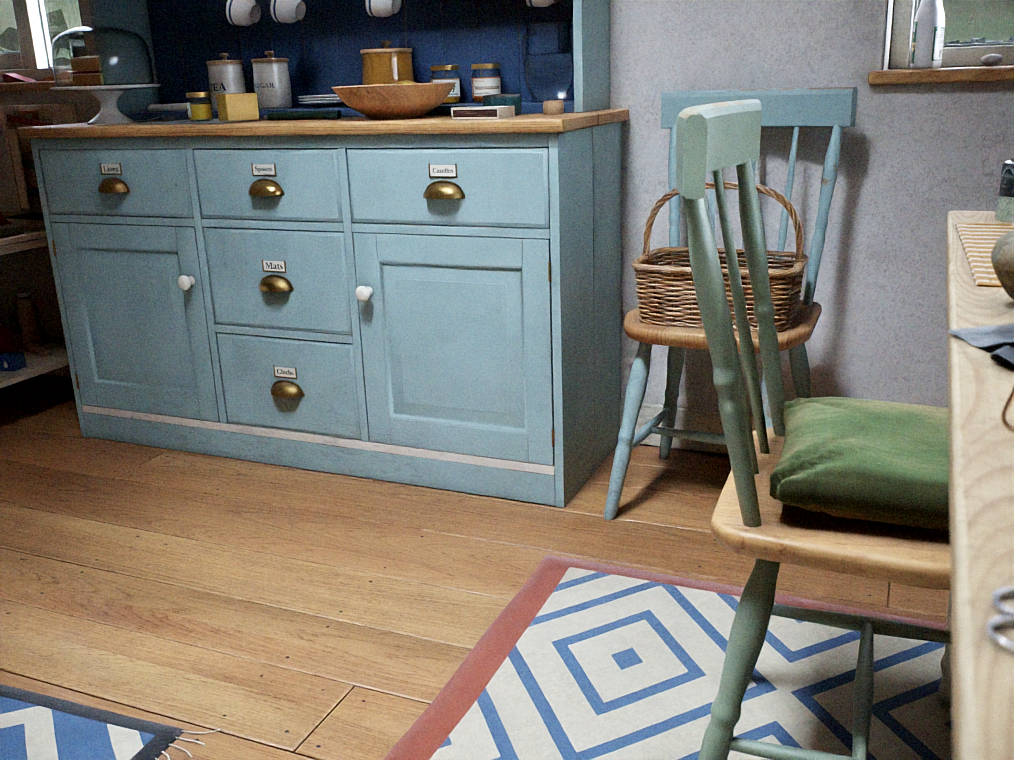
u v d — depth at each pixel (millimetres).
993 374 672
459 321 2238
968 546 436
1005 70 2046
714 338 1064
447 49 2534
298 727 1532
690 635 1733
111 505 2373
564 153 2062
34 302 3424
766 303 1377
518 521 2211
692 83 2328
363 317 2337
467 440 2321
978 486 497
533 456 2261
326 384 2438
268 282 2392
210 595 1938
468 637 1761
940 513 1065
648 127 2400
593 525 2179
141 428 2741
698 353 2517
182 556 2102
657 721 1507
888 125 2187
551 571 1972
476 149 2101
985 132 2115
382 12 2373
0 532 2248
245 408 2567
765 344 1388
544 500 2284
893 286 2281
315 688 1629
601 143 2284
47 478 2553
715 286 1044
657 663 1655
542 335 2162
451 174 2137
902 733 1461
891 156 2203
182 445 2697
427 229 2200
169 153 2425
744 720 1502
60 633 1821
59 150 2570
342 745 1487
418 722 1527
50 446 2782
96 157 2522
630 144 2429
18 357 2940
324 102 2540
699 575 1949
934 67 2137
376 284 2296
